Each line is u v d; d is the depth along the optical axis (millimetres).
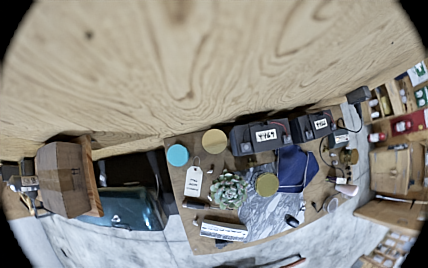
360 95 294
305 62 160
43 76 50
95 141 328
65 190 151
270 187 412
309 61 157
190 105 260
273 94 285
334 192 490
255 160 517
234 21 88
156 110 243
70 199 157
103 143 378
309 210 482
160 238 1266
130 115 230
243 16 83
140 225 456
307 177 489
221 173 511
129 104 188
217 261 1222
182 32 91
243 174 508
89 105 144
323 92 317
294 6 68
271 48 129
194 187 502
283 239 1257
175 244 1257
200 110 303
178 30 88
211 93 227
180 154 474
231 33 102
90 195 218
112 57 89
